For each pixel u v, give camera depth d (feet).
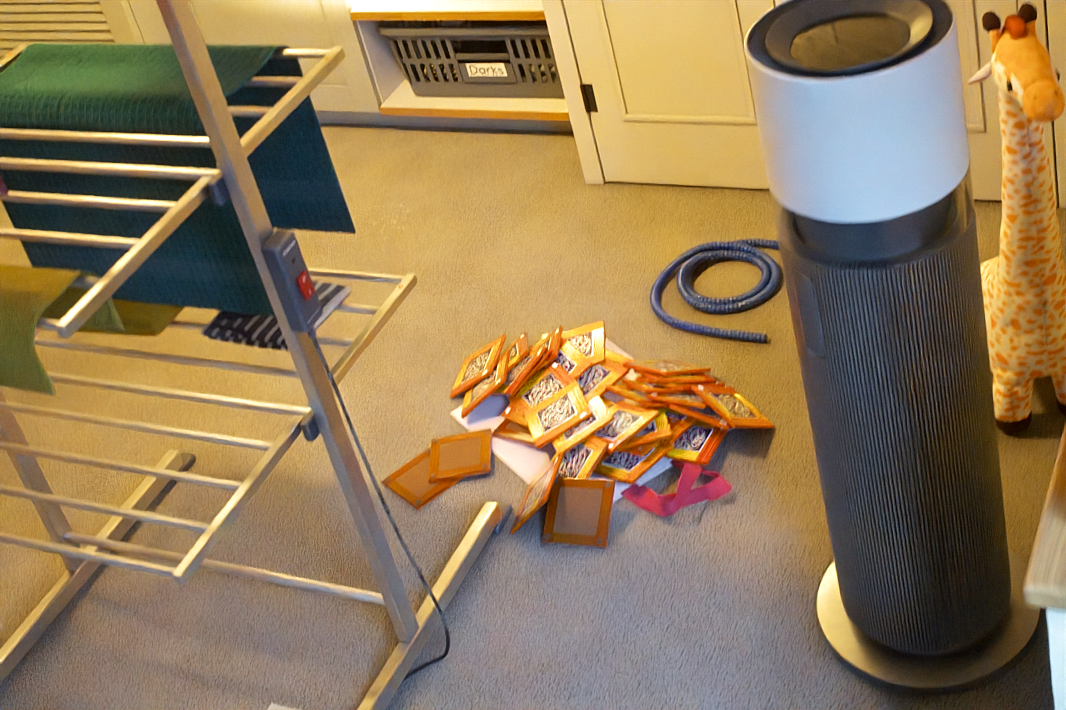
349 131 13.330
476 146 12.614
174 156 7.544
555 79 12.352
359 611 8.664
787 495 8.633
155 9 13.175
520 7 11.804
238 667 8.529
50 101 7.809
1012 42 7.379
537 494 8.824
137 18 12.992
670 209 11.219
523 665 8.077
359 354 7.834
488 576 8.655
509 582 8.581
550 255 11.093
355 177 12.657
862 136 5.952
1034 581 4.405
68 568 9.240
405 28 12.439
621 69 11.053
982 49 9.797
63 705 8.599
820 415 6.924
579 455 8.980
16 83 8.083
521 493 9.143
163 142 7.219
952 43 5.967
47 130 7.833
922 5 6.173
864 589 7.344
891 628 7.385
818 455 7.167
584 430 9.029
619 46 10.950
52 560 9.625
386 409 10.085
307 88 7.342
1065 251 9.805
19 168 7.369
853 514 7.106
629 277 10.655
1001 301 8.243
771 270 10.273
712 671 7.765
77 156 7.853
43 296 6.236
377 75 12.859
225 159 6.674
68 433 10.678
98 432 10.608
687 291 10.234
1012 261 8.054
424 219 11.883
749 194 11.143
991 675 7.315
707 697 7.643
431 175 12.401
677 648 7.935
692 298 10.173
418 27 12.410
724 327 9.972
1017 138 7.673
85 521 9.861
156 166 7.643
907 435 6.777
